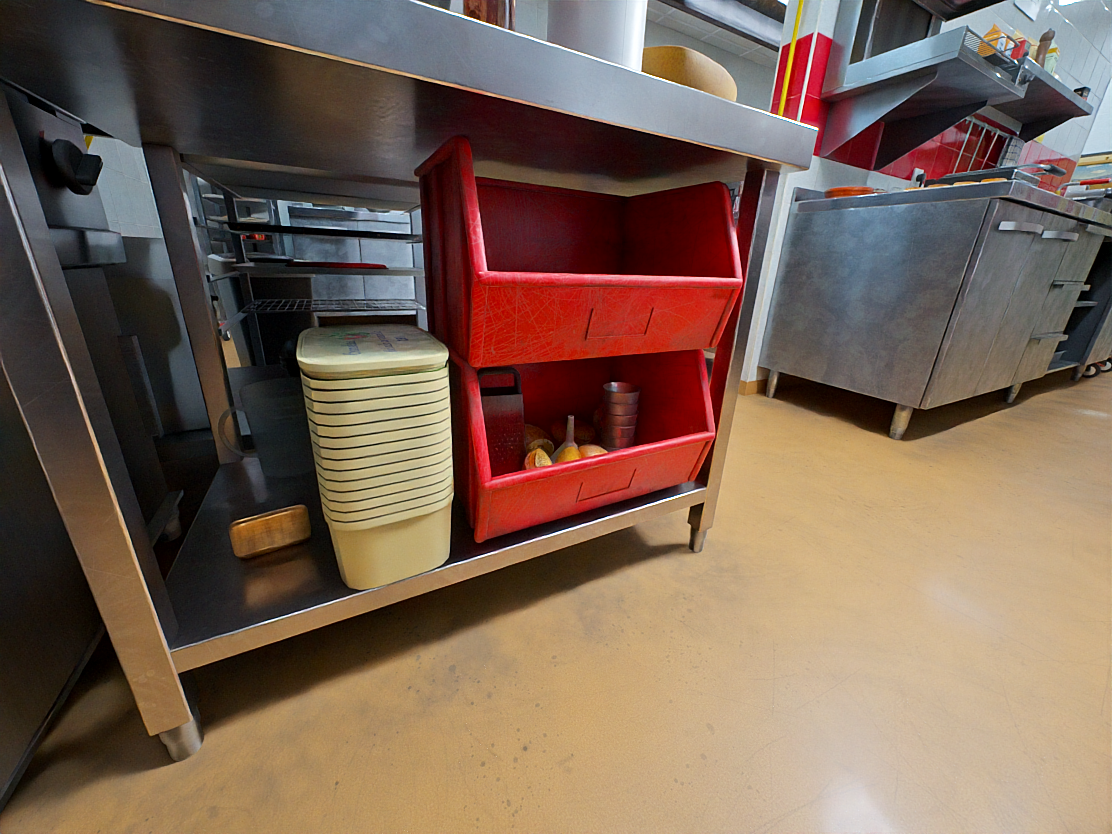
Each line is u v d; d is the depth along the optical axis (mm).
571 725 559
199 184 2900
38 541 483
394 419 487
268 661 628
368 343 546
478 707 576
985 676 654
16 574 446
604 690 607
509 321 531
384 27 358
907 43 1696
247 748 518
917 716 590
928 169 2209
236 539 566
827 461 1371
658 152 596
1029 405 2084
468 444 615
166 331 869
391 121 508
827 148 1741
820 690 621
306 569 582
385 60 365
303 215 2716
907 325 1466
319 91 422
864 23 1550
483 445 568
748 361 1995
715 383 793
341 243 2832
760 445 1472
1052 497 1205
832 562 895
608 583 809
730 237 679
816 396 2078
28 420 348
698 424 790
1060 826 478
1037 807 494
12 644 430
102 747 512
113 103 487
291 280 1517
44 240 339
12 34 331
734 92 683
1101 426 1824
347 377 450
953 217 1327
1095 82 2864
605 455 659
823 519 1049
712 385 800
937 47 1350
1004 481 1288
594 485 690
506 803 476
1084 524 1077
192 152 730
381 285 3028
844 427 1679
